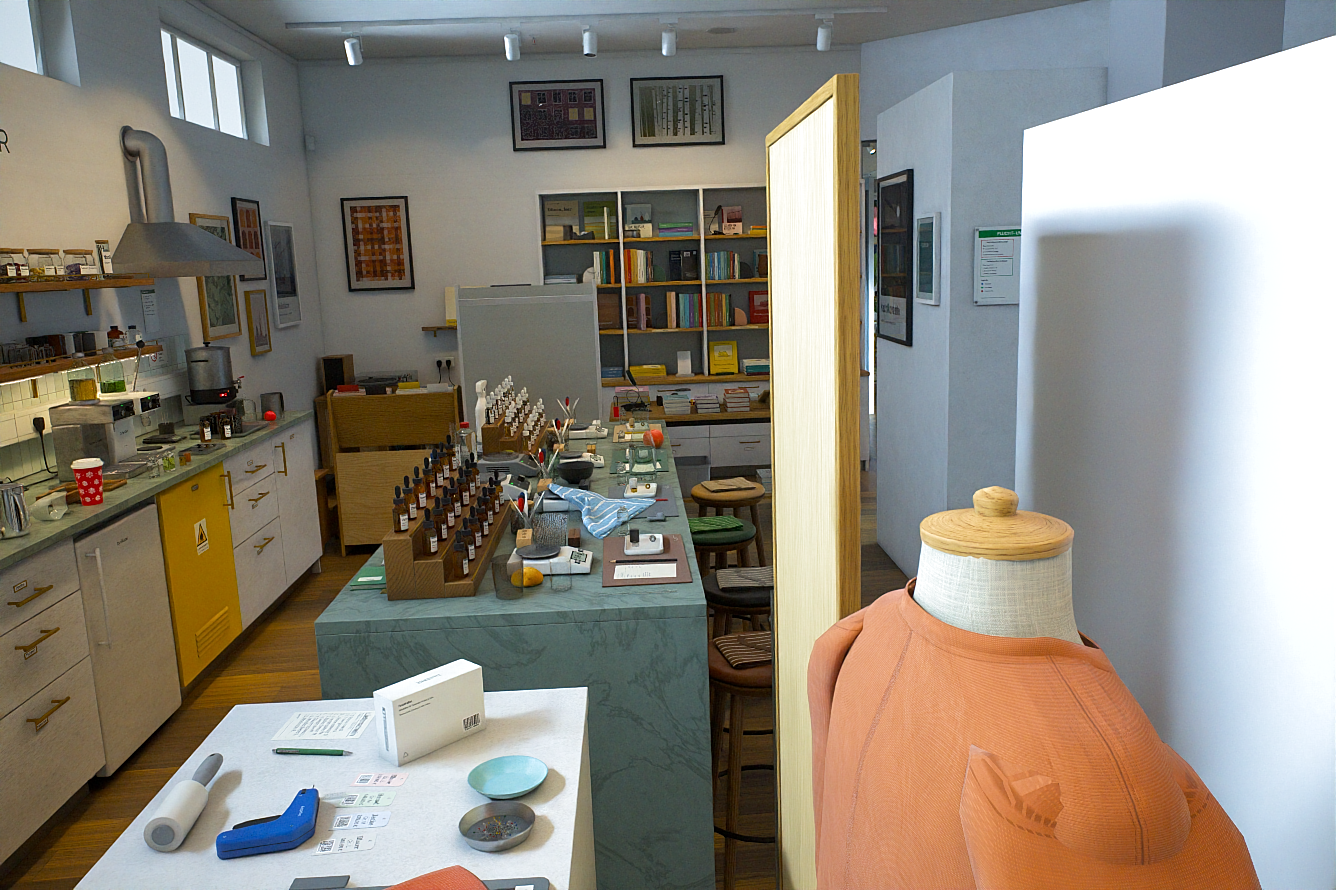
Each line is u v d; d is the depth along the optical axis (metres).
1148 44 3.882
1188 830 0.597
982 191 4.287
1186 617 1.263
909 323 4.946
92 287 4.067
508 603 2.268
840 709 0.834
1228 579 1.173
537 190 7.447
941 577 0.722
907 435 5.130
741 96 7.683
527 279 7.859
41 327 4.109
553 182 7.738
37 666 2.980
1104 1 6.500
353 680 2.219
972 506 4.531
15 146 3.986
